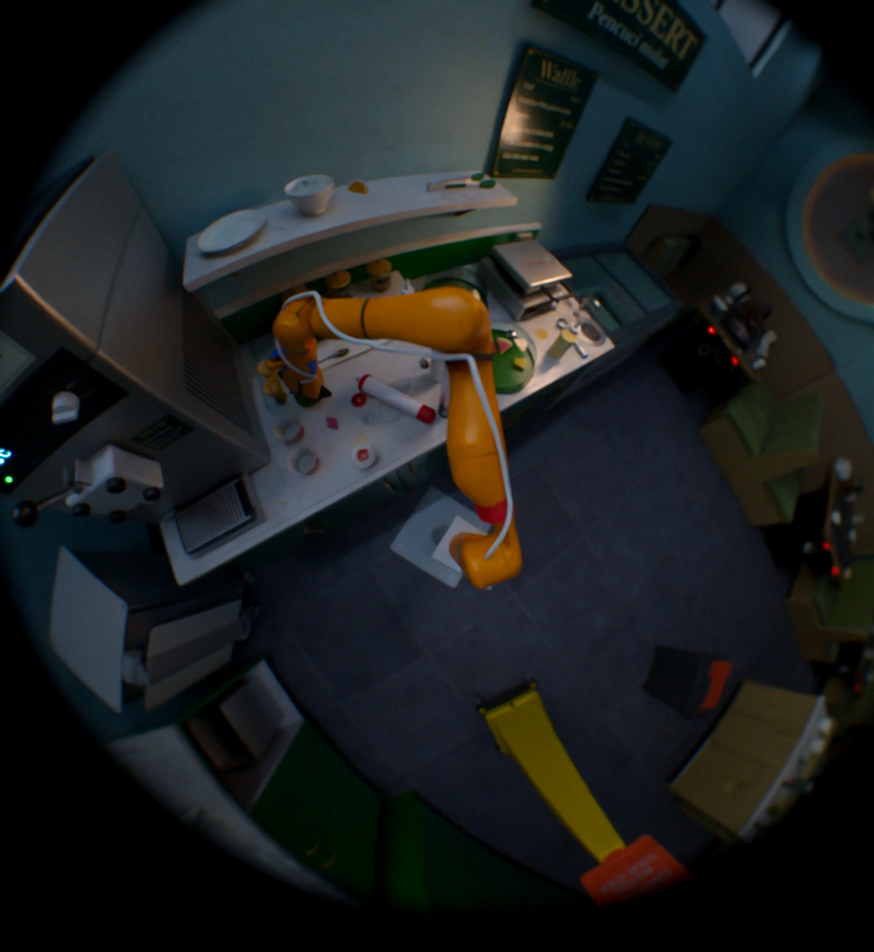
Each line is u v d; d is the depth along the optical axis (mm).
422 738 997
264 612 1098
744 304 2224
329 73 306
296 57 241
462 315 325
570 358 1041
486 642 1303
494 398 414
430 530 1482
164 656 412
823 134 725
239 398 592
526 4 276
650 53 431
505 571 435
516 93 514
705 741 1071
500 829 734
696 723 1188
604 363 1566
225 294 607
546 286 935
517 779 941
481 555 438
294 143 406
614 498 1816
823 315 1554
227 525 545
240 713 603
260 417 702
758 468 1806
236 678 694
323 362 810
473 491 401
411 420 806
